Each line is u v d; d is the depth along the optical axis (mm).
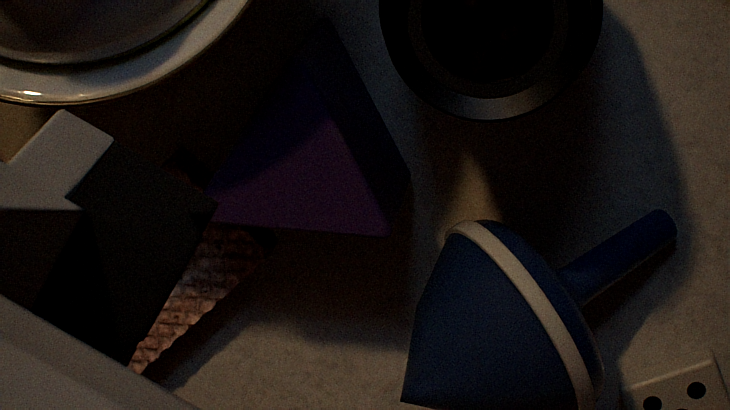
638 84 338
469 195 352
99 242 104
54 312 107
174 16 281
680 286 353
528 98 283
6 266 100
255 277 367
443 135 348
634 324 357
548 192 349
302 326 369
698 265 350
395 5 281
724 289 351
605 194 348
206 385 378
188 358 376
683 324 356
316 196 315
